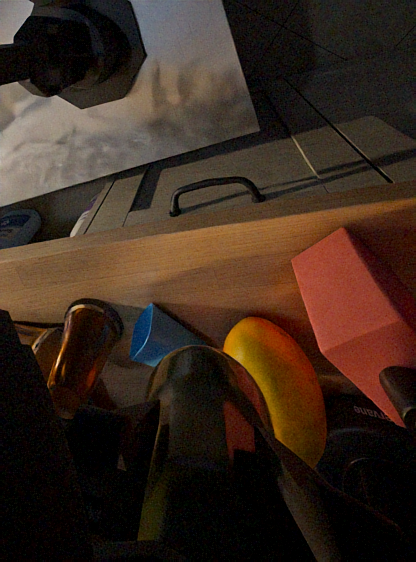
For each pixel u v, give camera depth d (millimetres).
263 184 556
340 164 524
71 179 701
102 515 113
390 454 455
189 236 456
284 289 455
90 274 515
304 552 148
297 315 465
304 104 819
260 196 500
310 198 435
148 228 489
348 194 418
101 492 115
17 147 699
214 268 466
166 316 493
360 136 586
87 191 980
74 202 1003
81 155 676
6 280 555
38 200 1027
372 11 1090
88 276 517
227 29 541
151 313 514
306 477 127
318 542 126
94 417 134
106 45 521
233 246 448
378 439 453
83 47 514
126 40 569
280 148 659
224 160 688
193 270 474
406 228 393
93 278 516
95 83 544
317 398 399
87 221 617
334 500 120
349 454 472
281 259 440
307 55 1168
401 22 1087
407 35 1096
